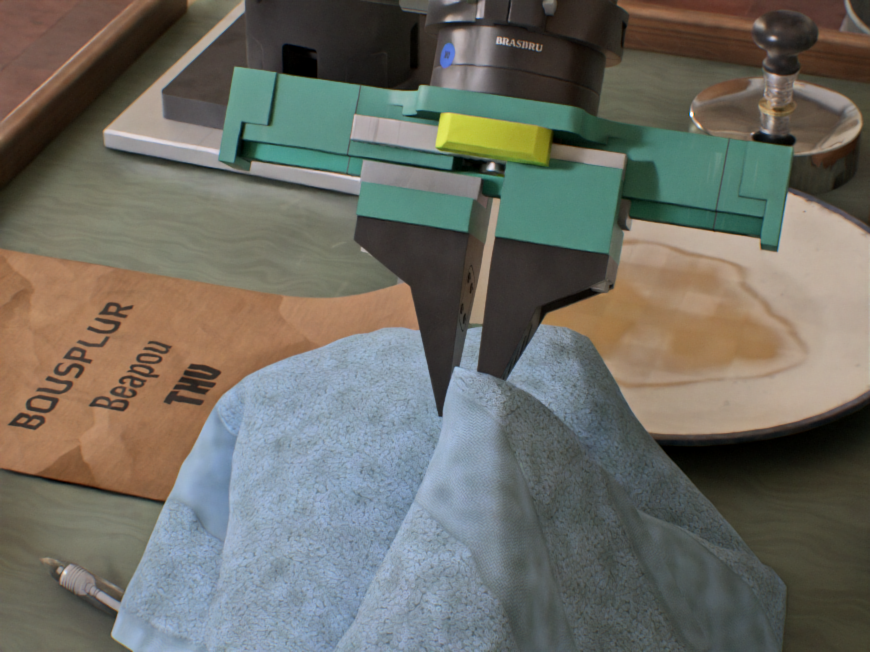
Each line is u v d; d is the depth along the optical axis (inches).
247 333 38.57
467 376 27.10
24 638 31.61
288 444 30.28
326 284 40.14
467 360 30.76
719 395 36.98
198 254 41.03
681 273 40.41
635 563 28.18
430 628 25.35
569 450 27.69
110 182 43.40
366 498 29.18
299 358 31.55
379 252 27.33
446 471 26.53
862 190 43.42
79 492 34.63
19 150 43.48
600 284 27.12
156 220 42.11
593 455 30.01
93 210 42.43
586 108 27.24
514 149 26.52
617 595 27.81
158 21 48.95
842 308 39.09
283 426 30.53
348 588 28.31
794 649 31.57
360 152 27.77
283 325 38.76
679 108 46.45
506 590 25.79
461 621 25.43
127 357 37.90
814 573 33.07
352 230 41.86
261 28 44.18
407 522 26.48
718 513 30.98
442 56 27.36
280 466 30.05
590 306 39.39
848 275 39.77
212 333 38.57
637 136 27.19
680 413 36.44
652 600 28.14
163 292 39.67
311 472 29.66
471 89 26.89
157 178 43.56
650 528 28.85
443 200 27.10
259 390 31.16
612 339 38.39
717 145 27.01
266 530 29.16
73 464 35.14
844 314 38.92
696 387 37.18
